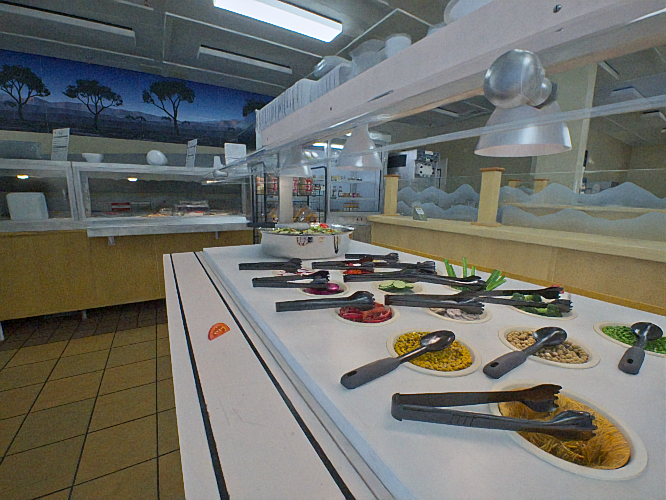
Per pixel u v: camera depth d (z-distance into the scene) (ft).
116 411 4.940
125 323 8.374
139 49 11.631
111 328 8.017
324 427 1.210
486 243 6.283
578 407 1.224
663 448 0.979
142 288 8.783
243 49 11.705
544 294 2.394
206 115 15.720
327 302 2.117
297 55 12.187
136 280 8.661
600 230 9.286
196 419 1.216
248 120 10.346
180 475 3.835
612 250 4.355
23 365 6.106
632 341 1.787
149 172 8.359
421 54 1.889
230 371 1.563
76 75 12.616
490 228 6.240
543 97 0.479
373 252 4.615
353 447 1.106
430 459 0.958
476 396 1.207
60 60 12.232
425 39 1.849
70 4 8.623
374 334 1.855
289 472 0.989
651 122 18.581
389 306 2.312
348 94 2.625
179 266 3.797
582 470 0.894
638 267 4.198
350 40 10.897
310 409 1.297
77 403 5.076
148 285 8.856
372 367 1.391
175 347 1.792
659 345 1.766
